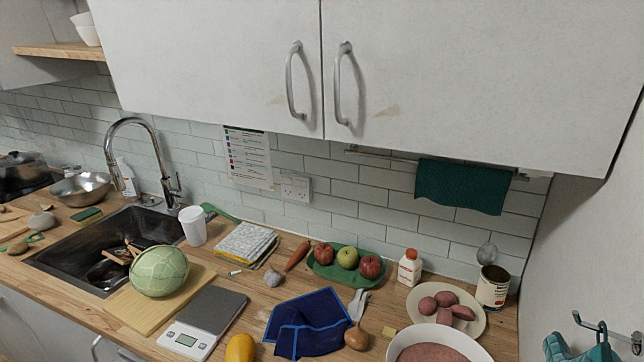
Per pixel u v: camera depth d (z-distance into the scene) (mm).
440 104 550
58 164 1905
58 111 1677
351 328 885
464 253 1034
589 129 480
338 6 555
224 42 681
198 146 1352
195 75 751
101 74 1425
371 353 864
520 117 509
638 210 398
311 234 1286
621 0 414
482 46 492
